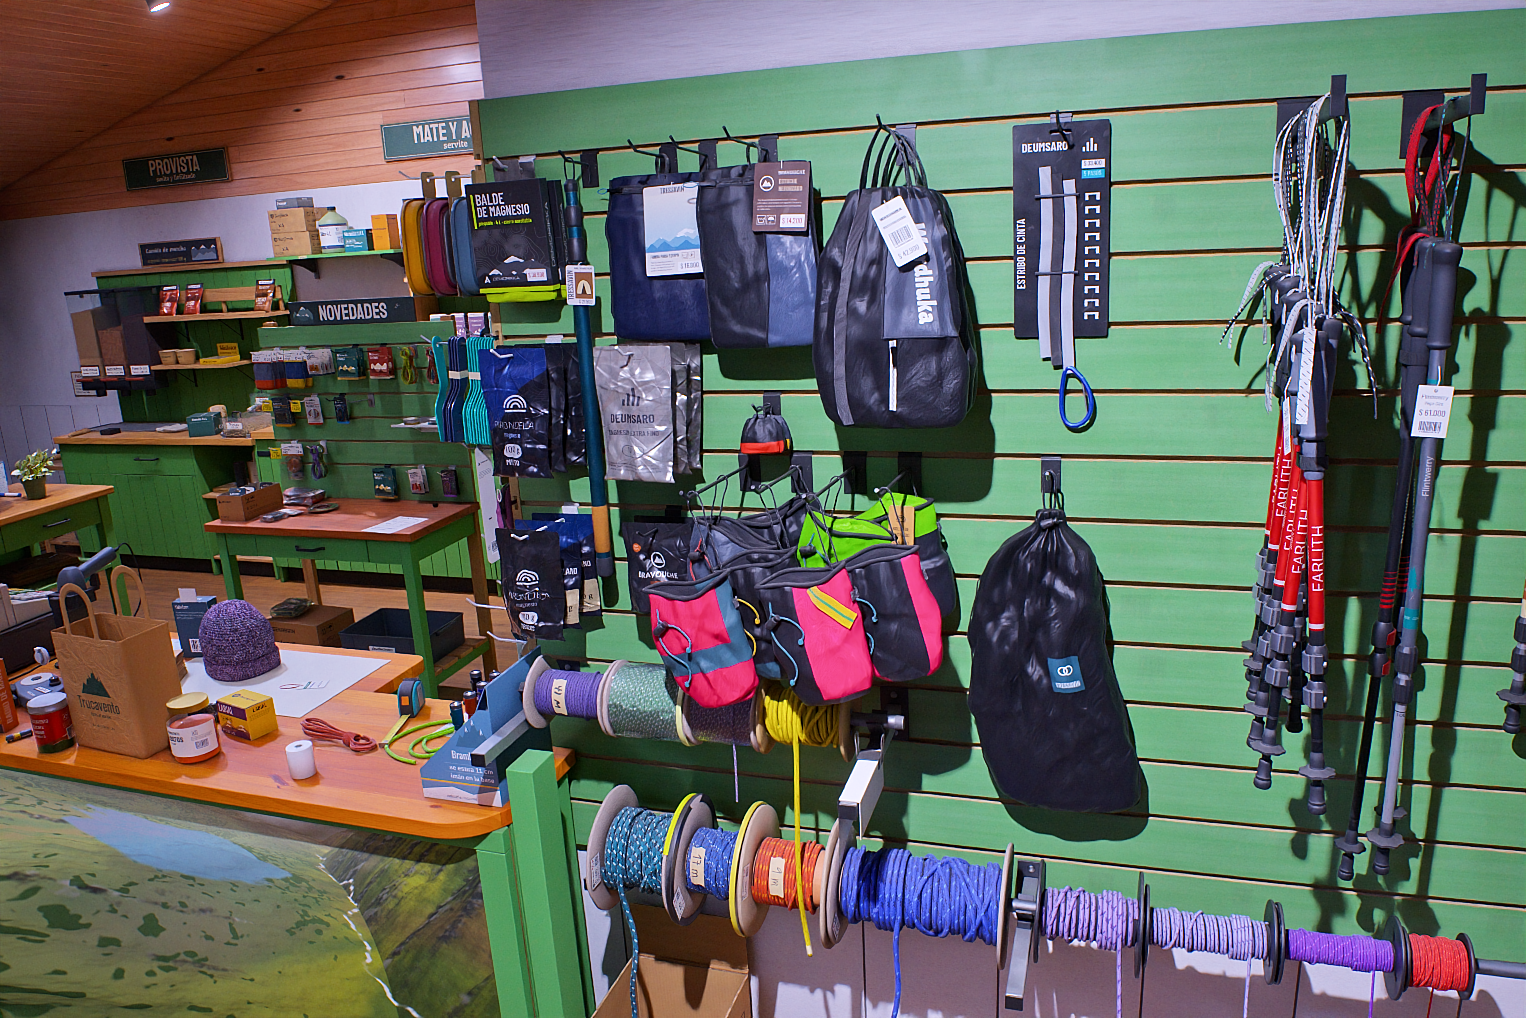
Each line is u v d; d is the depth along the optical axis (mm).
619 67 1722
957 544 1733
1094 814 1778
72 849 2238
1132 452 1612
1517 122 1351
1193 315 1536
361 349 4345
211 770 2032
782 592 1543
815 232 1592
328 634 4424
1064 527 1619
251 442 6039
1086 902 1656
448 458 4368
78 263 6815
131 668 2050
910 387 1500
